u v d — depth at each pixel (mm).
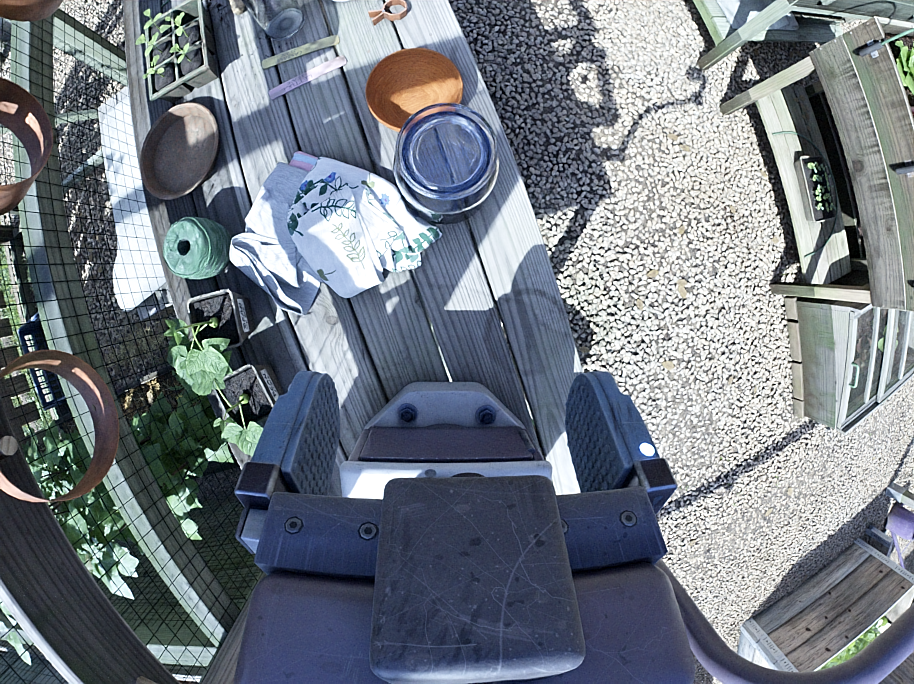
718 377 1401
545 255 499
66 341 295
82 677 135
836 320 1084
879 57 504
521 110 1224
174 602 687
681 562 1537
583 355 1345
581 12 1161
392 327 504
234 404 452
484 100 465
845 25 1152
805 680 135
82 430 310
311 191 417
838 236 1145
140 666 185
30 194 267
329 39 438
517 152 1242
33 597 135
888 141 594
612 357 1359
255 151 460
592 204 1274
